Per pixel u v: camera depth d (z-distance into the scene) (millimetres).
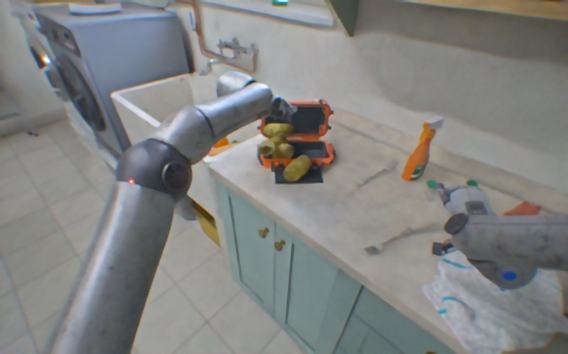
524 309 527
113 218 314
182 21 1640
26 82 2546
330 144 976
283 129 914
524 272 411
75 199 1971
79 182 2116
